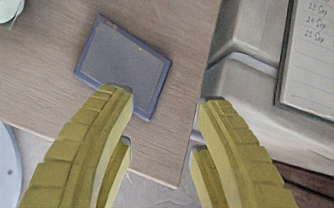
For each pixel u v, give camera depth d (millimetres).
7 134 1001
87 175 93
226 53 361
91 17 291
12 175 995
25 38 280
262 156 114
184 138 299
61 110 281
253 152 115
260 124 356
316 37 315
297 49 310
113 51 278
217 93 325
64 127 111
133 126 291
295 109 317
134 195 1104
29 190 82
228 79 316
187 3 309
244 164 109
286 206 92
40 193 82
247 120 367
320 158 443
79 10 290
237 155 114
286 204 93
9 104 274
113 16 295
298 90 307
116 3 296
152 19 301
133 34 297
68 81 284
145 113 282
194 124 844
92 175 93
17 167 1005
